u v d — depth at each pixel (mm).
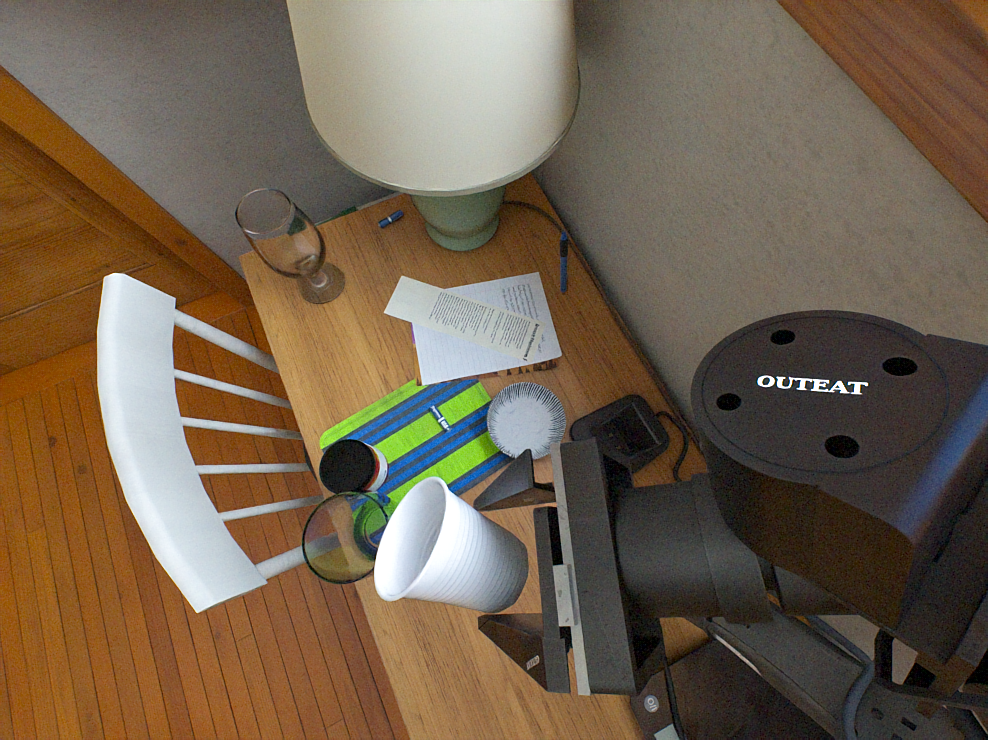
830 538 109
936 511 90
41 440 1318
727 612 165
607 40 454
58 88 750
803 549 123
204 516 497
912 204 266
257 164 1040
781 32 293
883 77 241
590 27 469
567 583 178
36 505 1263
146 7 711
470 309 658
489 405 613
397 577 256
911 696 131
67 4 667
